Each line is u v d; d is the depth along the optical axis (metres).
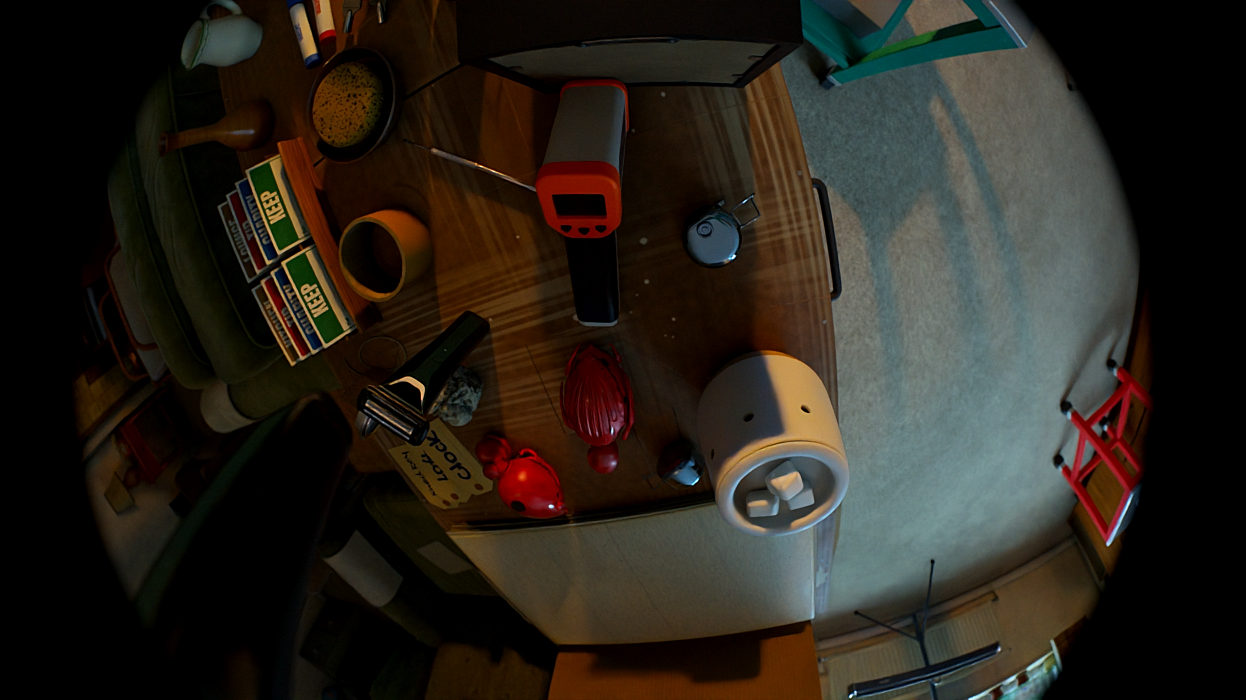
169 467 1.789
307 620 2.582
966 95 0.680
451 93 0.279
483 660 1.136
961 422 1.190
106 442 1.231
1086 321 0.876
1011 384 1.079
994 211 0.821
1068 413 1.006
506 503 0.420
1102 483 1.014
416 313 0.388
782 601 0.537
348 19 0.230
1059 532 1.490
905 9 0.488
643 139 0.288
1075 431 1.117
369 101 0.252
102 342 1.088
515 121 0.289
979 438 1.213
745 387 0.298
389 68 0.246
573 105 0.228
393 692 0.963
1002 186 0.776
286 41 0.242
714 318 0.354
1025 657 1.135
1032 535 1.502
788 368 0.303
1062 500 1.343
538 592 0.587
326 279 0.345
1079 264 0.791
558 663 0.720
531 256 0.346
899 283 0.998
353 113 0.257
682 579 0.521
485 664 1.122
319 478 0.072
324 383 0.635
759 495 0.276
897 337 1.078
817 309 0.337
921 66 0.681
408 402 0.260
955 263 0.931
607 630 0.634
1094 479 1.095
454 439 0.464
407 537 1.130
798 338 0.353
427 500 0.538
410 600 1.170
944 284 0.969
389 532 1.139
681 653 0.670
